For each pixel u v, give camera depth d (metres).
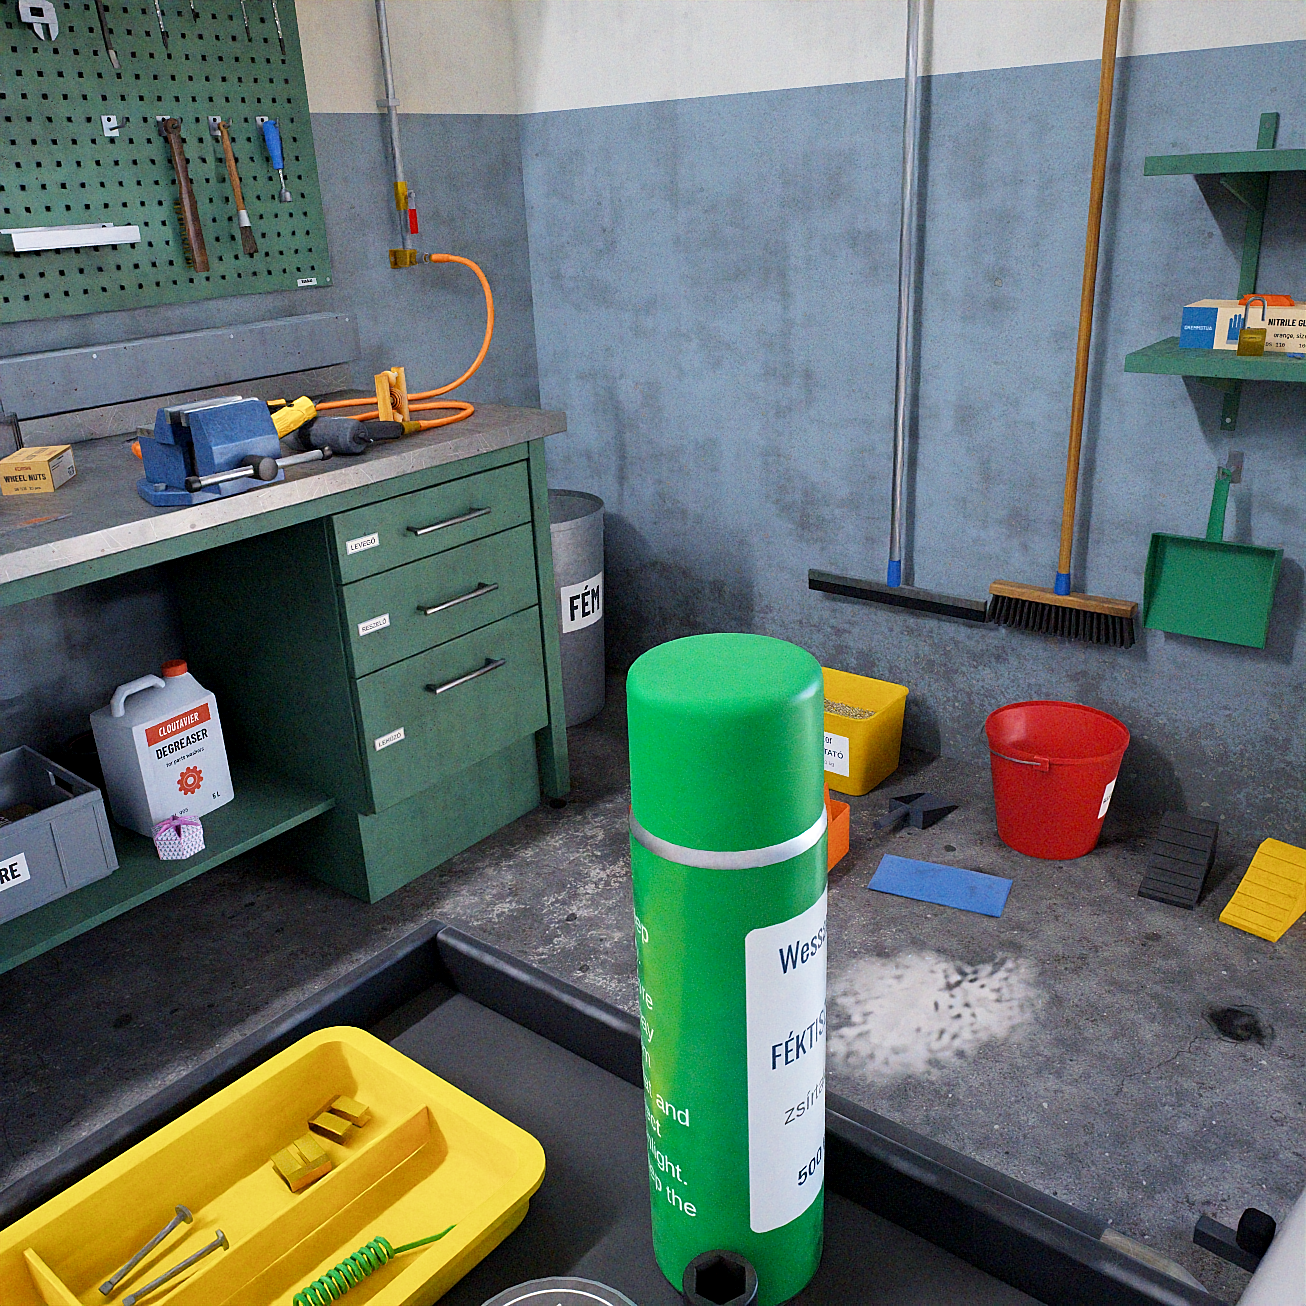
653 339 3.062
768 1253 0.426
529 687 2.585
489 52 2.994
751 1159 0.409
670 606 3.312
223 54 2.437
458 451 2.236
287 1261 0.467
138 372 2.326
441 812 2.522
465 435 2.256
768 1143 0.407
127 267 2.369
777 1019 0.390
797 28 2.564
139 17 2.293
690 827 0.366
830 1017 2.033
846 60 2.519
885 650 2.918
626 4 2.805
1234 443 2.281
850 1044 1.970
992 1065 1.909
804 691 0.359
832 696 2.941
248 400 1.823
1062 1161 1.720
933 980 2.111
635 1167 0.506
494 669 2.489
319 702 2.300
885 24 2.444
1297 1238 1.323
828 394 2.795
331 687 2.258
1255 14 2.048
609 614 3.470
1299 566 2.277
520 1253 0.468
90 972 2.248
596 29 2.878
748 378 2.919
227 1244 0.467
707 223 2.854
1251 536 2.314
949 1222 0.455
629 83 2.868
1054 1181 1.687
